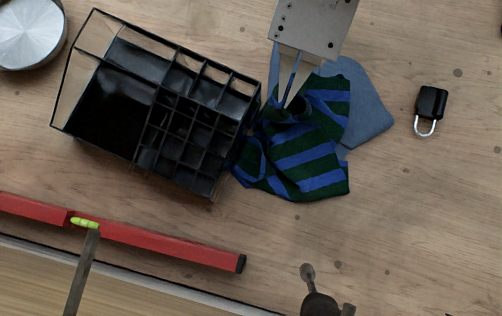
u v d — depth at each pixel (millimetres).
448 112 664
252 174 635
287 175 617
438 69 676
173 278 618
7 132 654
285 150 611
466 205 639
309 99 637
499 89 671
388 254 626
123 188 640
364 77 671
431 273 621
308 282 376
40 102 662
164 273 619
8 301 285
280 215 634
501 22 691
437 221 635
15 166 645
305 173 626
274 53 677
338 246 627
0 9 676
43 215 581
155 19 688
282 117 583
